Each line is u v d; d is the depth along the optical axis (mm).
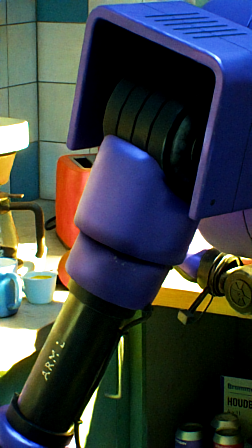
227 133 1343
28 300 2461
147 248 1412
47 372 1492
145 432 2704
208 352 3067
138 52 1502
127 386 2678
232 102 1328
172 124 1372
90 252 1438
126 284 1434
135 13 1409
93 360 1485
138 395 2677
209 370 3082
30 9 3287
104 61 1470
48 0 3285
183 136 1376
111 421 2632
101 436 2601
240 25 1442
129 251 1411
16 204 2524
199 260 2323
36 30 3328
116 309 1459
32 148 3360
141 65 1440
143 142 1397
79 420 1517
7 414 1529
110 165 1414
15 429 1509
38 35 3319
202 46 1332
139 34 1385
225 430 2747
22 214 3234
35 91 3345
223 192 1379
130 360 2670
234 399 2902
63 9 3269
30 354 2281
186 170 1398
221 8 1539
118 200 1406
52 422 1503
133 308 1453
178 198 1405
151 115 1390
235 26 1434
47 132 3362
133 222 1404
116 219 1408
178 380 2937
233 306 2281
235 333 3197
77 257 1453
